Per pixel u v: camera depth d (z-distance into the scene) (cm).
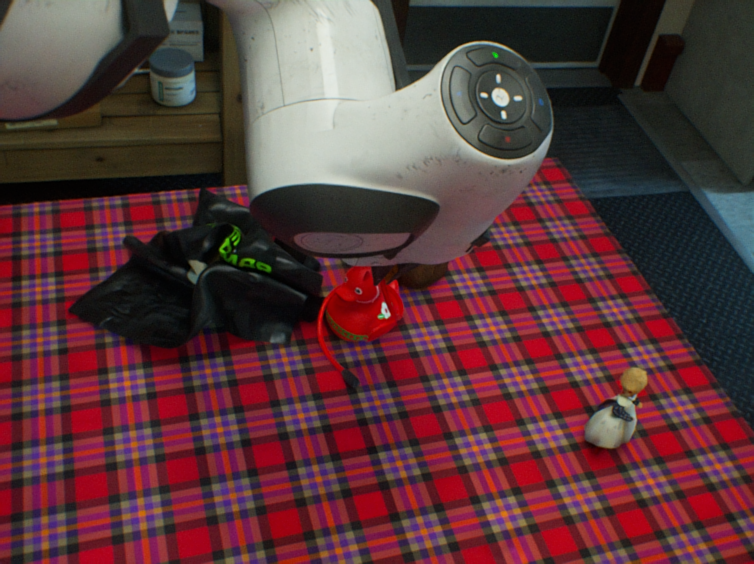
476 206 49.0
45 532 70.4
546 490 79.6
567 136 253.9
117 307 88.3
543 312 96.7
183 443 78.3
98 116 188.6
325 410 83.0
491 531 75.7
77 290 90.2
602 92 276.8
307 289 84.9
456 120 43.8
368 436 81.4
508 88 45.3
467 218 50.8
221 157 198.3
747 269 220.3
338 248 50.8
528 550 74.8
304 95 46.5
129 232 97.7
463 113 43.9
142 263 93.8
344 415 82.9
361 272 85.1
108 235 96.9
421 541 74.2
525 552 74.6
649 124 266.0
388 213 47.1
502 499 78.2
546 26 270.1
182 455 77.3
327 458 79.1
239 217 93.5
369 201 46.4
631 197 236.8
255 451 78.6
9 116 30.5
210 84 208.4
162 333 85.0
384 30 50.5
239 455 78.1
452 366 89.2
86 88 29.6
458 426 83.6
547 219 109.2
